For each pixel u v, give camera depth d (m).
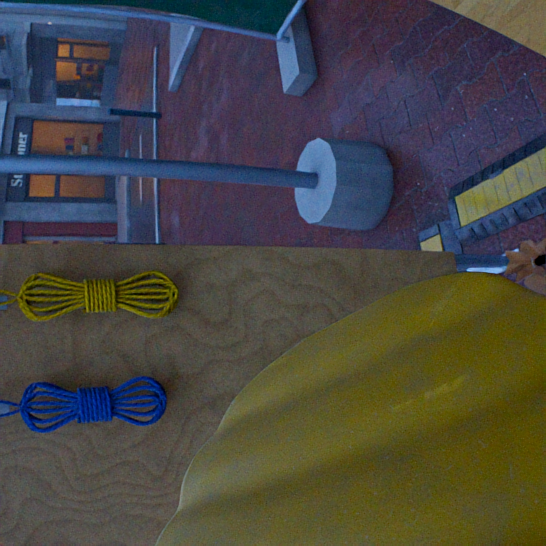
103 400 0.766
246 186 3.725
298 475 0.080
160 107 7.682
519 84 1.341
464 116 1.591
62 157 1.609
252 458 0.092
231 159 4.075
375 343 0.097
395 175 1.993
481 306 0.083
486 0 0.316
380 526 0.057
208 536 0.079
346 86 2.333
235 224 3.976
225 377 0.937
